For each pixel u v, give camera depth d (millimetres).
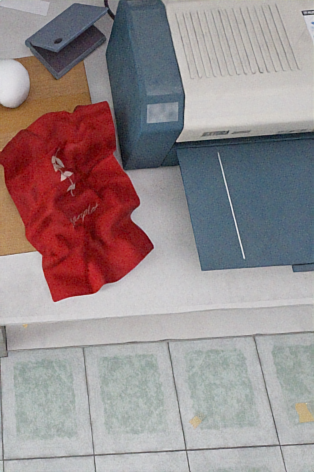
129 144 514
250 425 1156
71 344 1083
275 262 451
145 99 462
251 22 489
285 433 1145
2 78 544
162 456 1143
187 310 489
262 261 453
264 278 496
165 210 533
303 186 479
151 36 490
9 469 1153
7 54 633
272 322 1073
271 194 478
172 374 1213
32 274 514
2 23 655
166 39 488
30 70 615
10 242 525
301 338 1226
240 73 466
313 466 1115
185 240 518
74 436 1172
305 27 482
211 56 474
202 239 465
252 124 468
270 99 460
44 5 661
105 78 608
